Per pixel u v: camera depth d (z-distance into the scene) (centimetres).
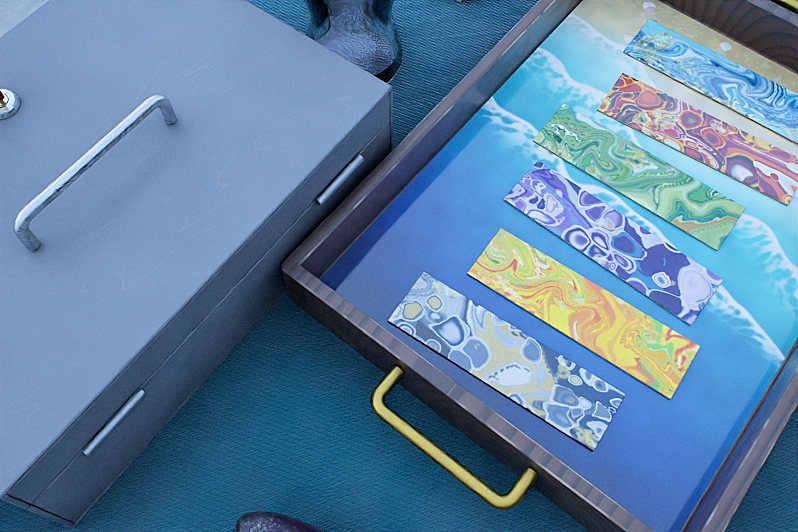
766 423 40.5
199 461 43.8
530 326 46.7
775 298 47.7
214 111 43.7
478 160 52.1
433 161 52.0
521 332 46.3
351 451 44.1
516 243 49.0
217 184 41.5
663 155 52.4
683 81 55.1
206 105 43.9
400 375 42.8
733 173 51.6
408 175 50.5
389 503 42.8
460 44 58.0
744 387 45.0
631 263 48.4
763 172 51.6
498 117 53.8
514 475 43.6
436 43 58.0
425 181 51.3
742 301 47.5
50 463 36.1
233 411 45.1
